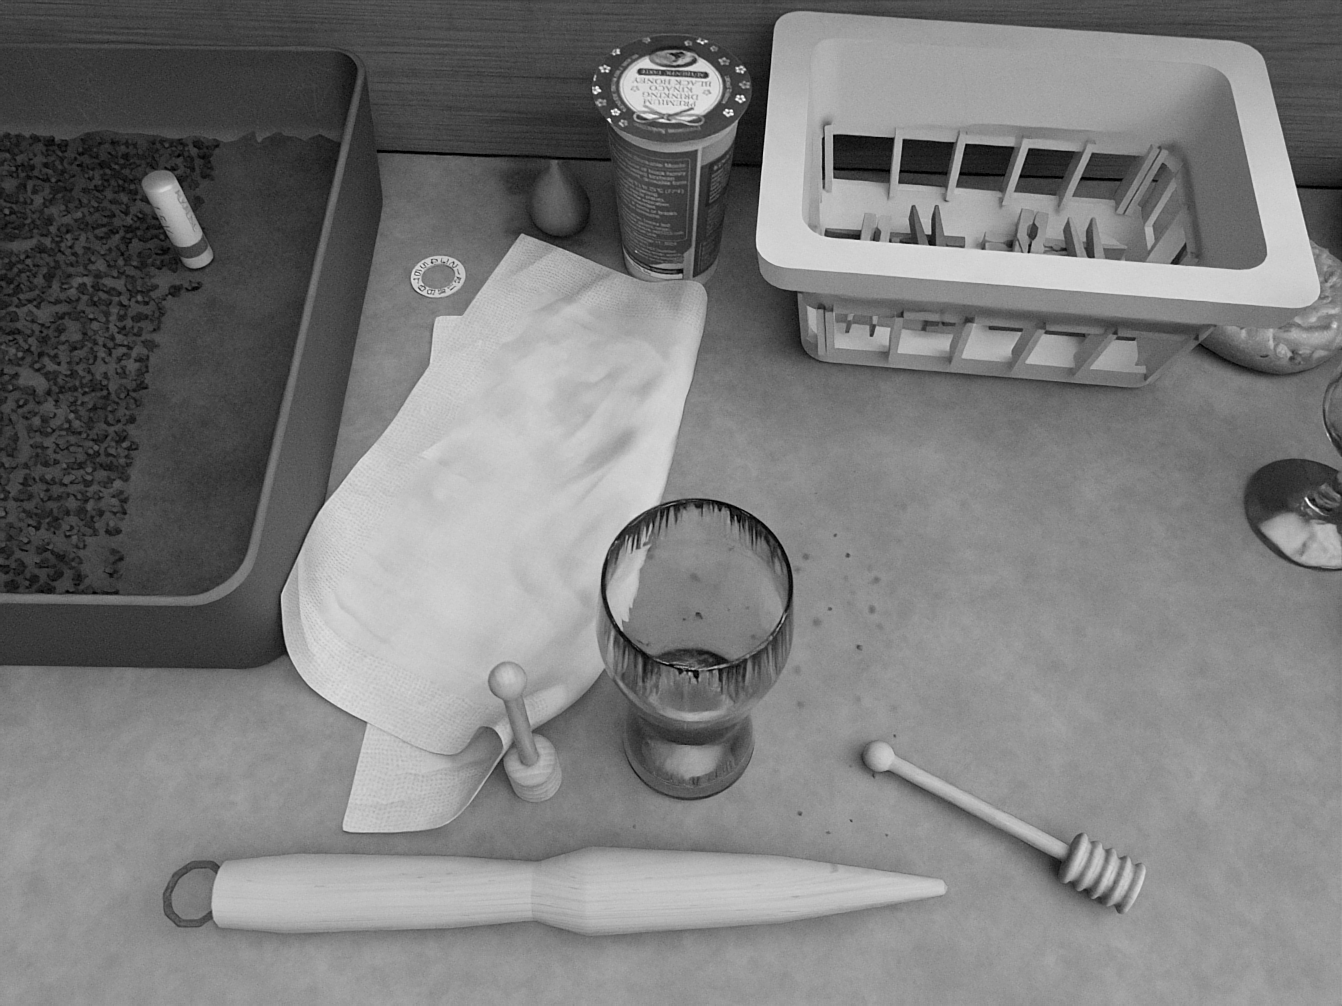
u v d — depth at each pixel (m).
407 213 0.607
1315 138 0.591
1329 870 0.435
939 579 0.498
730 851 0.438
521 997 0.411
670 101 0.492
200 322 0.519
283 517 0.441
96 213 0.554
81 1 0.556
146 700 0.467
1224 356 0.554
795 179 0.482
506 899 0.404
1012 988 0.413
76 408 0.490
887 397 0.547
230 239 0.545
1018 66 0.531
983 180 0.622
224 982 0.413
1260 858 0.437
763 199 0.476
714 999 0.411
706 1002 0.410
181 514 0.468
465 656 0.476
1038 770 0.454
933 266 0.458
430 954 0.418
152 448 0.485
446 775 0.448
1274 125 0.500
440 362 0.553
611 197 0.614
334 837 0.440
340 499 0.511
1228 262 0.491
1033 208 0.590
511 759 0.428
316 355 0.477
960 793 0.437
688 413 0.542
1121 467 0.528
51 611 0.405
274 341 0.514
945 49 0.528
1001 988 0.413
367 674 0.471
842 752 0.458
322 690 0.463
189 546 0.462
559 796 0.448
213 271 0.534
